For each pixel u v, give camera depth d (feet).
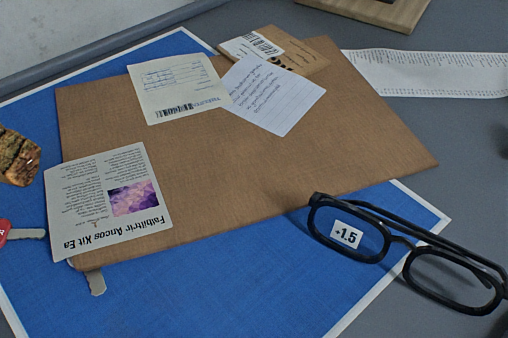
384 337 0.876
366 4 1.682
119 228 0.994
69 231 0.977
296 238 1.016
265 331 0.872
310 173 1.131
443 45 1.572
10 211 1.052
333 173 1.133
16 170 1.098
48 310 0.892
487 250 1.013
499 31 1.641
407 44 1.572
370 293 0.929
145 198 1.063
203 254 0.984
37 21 1.765
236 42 1.508
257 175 1.124
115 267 0.959
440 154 1.214
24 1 1.684
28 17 1.729
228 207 1.055
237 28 1.622
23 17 1.715
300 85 1.364
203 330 0.871
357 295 0.926
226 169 1.135
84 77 1.400
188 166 1.140
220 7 1.721
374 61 1.485
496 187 1.139
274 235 1.021
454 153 1.217
